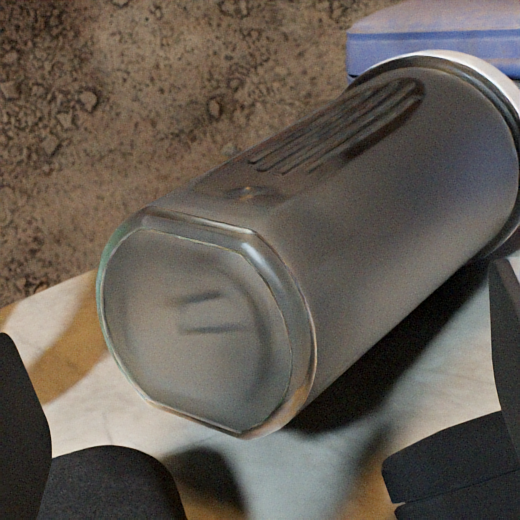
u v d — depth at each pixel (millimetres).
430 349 318
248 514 250
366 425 281
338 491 252
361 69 480
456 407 281
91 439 304
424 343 323
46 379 352
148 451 290
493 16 416
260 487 261
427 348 319
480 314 336
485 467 177
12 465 101
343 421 285
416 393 293
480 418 183
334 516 243
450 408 281
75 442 304
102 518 203
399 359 316
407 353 319
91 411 322
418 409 284
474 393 287
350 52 485
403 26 453
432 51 356
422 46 444
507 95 337
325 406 296
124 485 212
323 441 277
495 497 175
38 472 109
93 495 209
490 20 414
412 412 283
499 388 106
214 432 293
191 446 288
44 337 391
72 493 210
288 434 284
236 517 250
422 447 188
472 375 297
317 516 244
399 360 315
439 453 181
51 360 368
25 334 398
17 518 101
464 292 356
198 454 283
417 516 202
